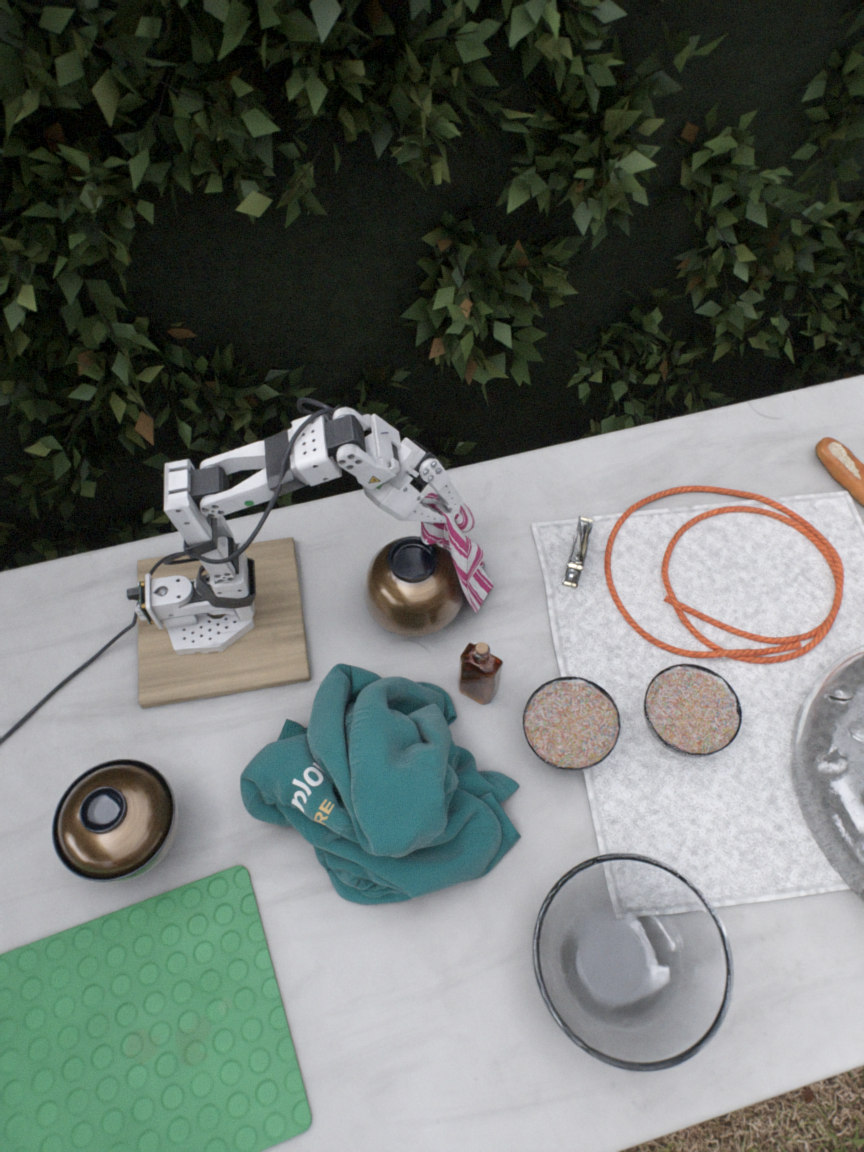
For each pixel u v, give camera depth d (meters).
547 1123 0.732
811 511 1.046
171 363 1.177
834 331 1.387
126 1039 0.761
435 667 0.947
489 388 1.410
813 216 1.110
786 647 0.946
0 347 1.028
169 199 0.971
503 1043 0.763
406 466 0.763
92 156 0.818
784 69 1.049
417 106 0.932
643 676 0.936
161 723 0.914
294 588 0.983
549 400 1.482
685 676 0.896
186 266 1.052
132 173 0.809
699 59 1.006
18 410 1.068
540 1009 0.776
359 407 1.226
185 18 0.750
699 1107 0.738
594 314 1.328
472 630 0.970
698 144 1.109
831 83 1.086
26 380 1.048
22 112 0.786
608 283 1.279
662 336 1.239
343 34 0.836
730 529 1.033
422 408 1.406
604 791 0.873
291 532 1.037
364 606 0.985
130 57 0.772
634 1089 0.745
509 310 1.142
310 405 1.326
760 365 1.568
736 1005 0.778
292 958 0.798
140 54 0.713
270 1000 0.776
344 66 0.835
